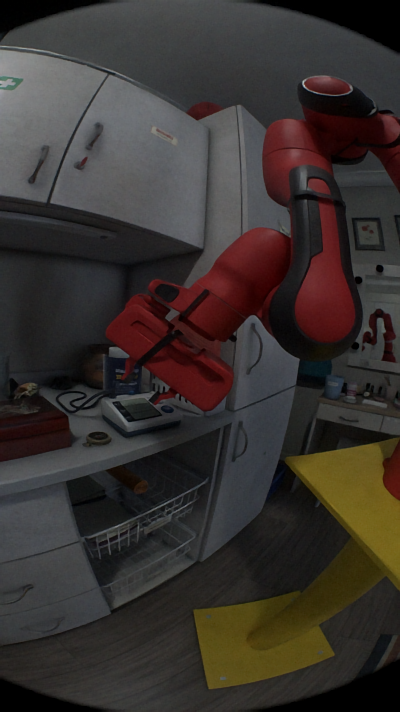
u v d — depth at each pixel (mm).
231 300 295
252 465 844
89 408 603
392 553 114
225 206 624
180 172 570
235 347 652
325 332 200
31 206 359
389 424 975
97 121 353
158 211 550
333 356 225
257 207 616
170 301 316
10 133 239
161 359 353
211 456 691
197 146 591
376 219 1195
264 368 754
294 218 210
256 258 276
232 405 662
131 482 770
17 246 597
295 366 977
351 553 235
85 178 397
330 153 242
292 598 528
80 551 357
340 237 194
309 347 214
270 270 281
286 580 654
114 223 497
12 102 191
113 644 306
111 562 711
